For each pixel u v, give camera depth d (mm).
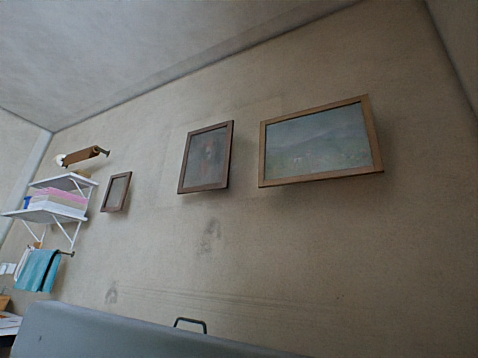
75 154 1803
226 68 1712
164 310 1153
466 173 799
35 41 1756
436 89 955
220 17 1499
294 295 904
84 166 2180
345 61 1229
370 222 879
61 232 1913
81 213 1570
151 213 1478
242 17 1488
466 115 867
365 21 1271
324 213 974
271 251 1017
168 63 1854
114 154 1996
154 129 1848
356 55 1210
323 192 1011
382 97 1052
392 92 1039
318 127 996
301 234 984
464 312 673
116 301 1327
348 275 845
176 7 1462
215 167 1189
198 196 1345
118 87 2133
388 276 789
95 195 1884
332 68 1251
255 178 1208
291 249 979
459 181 799
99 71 1977
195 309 1077
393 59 1101
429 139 894
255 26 1535
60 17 1573
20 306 1774
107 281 1426
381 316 756
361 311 786
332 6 1390
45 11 1544
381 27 1205
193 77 1878
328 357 779
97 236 1655
